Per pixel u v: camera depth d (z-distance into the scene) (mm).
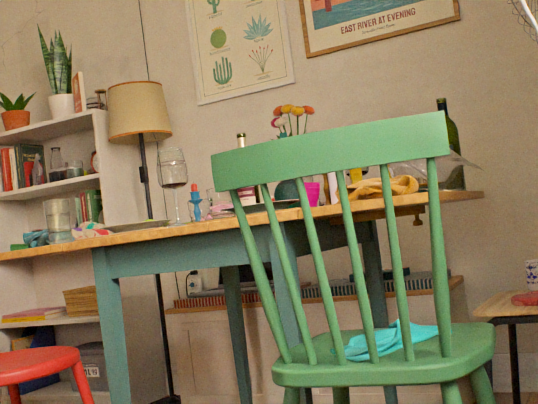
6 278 3333
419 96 2589
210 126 3014
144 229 1660
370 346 1141
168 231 1610
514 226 2437
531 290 1734
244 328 2372
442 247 1088
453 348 1189
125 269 1745
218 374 2576
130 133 2812
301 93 2812
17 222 3446
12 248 3247
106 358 1763
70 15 3379
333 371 1150
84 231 1970
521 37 2420
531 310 1487
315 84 2783
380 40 2656
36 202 3475
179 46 3085
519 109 2426
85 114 2961
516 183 2433
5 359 1829
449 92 2537
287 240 1530
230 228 1536
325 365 1187
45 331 3361
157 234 1625
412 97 2601
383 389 2282
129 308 2963
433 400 2200
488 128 2475
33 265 3489
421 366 1091
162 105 2912
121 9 3234
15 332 3336
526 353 2421
